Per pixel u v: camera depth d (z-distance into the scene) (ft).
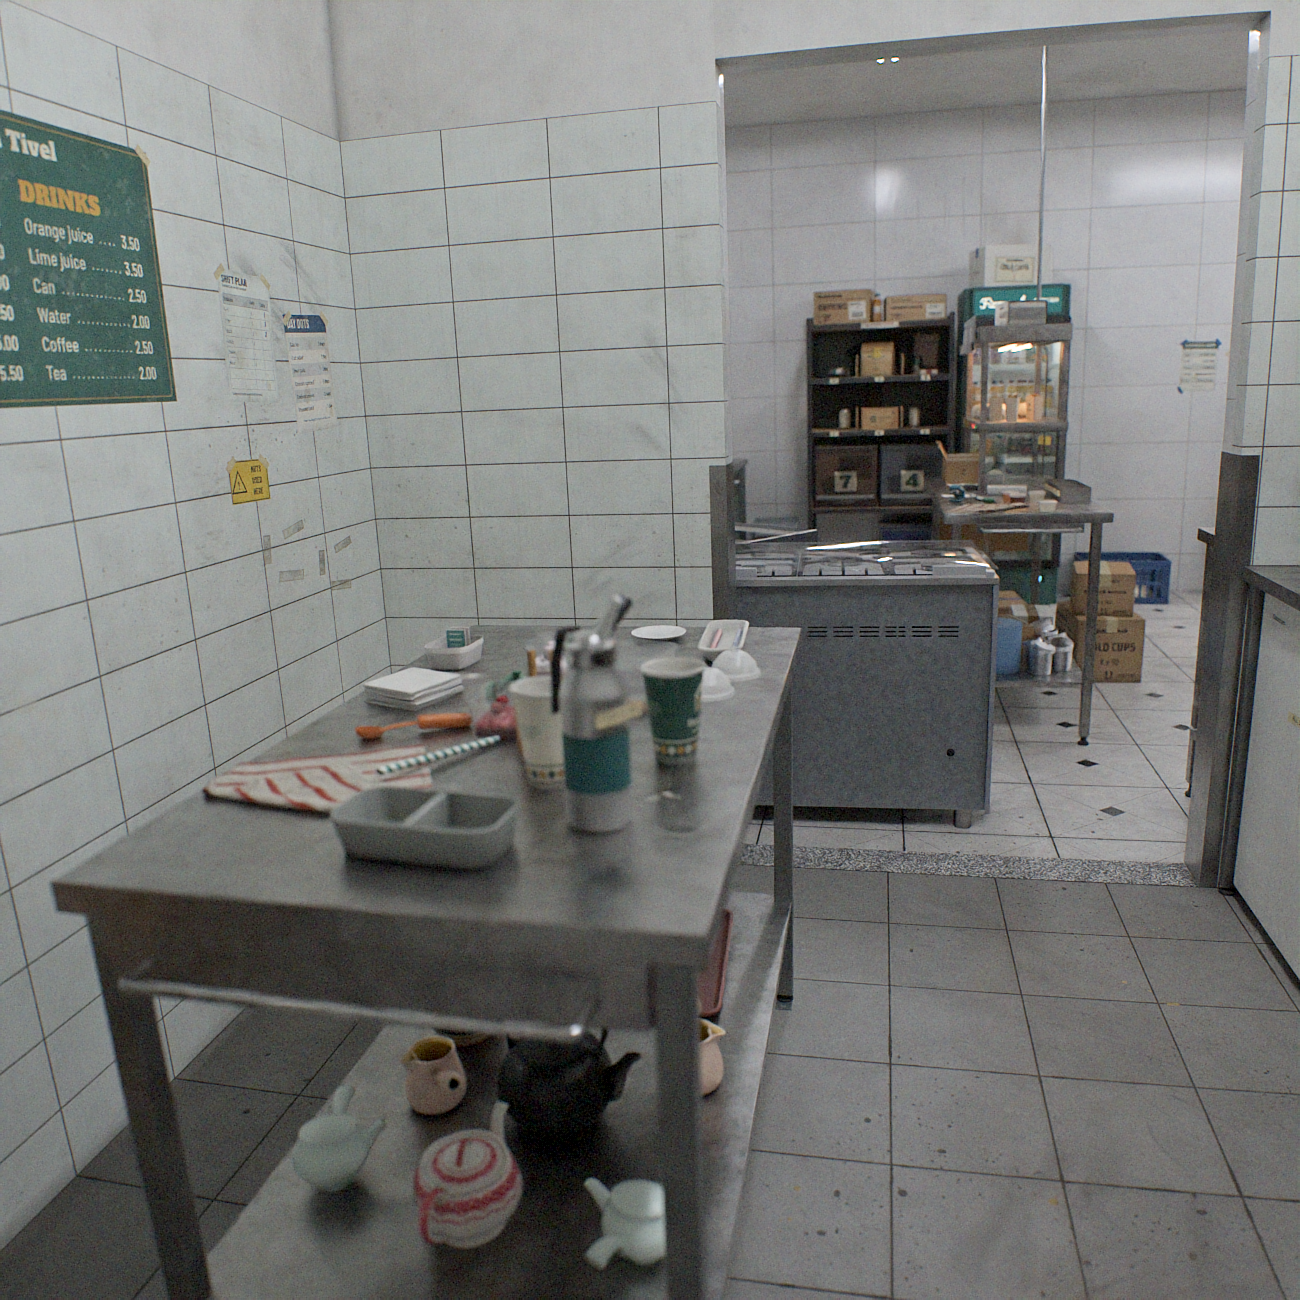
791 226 21.568
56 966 6.100
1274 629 8.108
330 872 3.760
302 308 8.701
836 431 20.970
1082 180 20.199
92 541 6.374
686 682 4.589
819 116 20.578
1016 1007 7.612
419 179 9.167
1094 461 21.442
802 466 22.742
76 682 6.258
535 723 4.375
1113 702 14.600
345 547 9.497
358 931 3.509
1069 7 7.787
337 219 9.233
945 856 10.104
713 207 8.708
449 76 8.891
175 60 7.004
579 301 9.138
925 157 20.701
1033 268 19.502
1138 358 20.780
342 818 3.945
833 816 11.176
